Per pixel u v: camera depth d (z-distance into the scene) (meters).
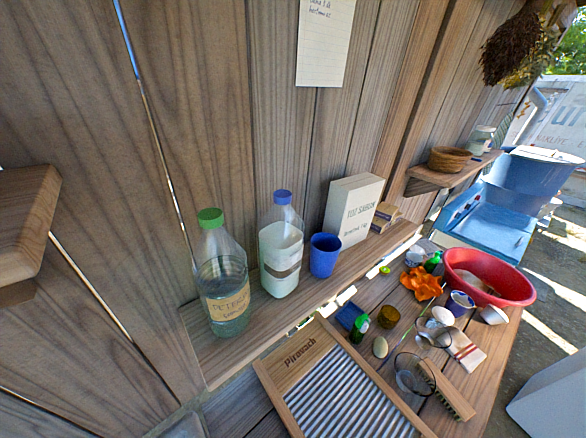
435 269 1.189
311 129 0.428
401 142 0.703
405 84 0.561
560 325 1.799
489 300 0.926
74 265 0.290
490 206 1.779
